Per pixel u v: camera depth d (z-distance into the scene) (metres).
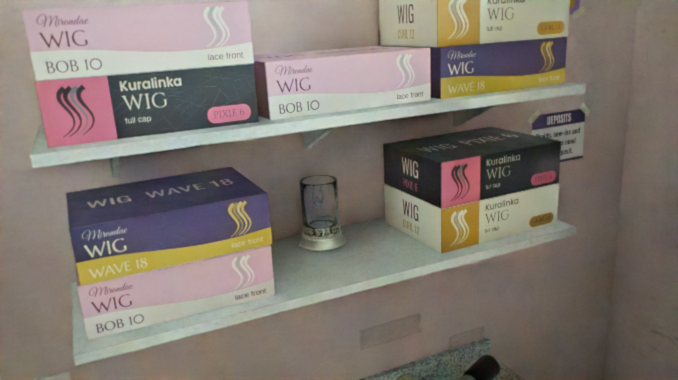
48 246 1.157
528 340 1.818
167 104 0.922
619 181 1.818
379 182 1.447
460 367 1.677
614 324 1.946
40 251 1.152
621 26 1.663
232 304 1.053
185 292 1.011
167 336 0.979
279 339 1.434
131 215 0.952
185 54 0.916
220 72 0.943
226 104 0.960
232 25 0.935
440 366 1.659
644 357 1.857
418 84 1.107
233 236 1.027
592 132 1.716
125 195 1.070
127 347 0.954
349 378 1.556
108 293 0.957
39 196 1.128
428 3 1.115
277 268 1.203
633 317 1.870
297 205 1.367
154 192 1.079
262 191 1.045
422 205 1.264
